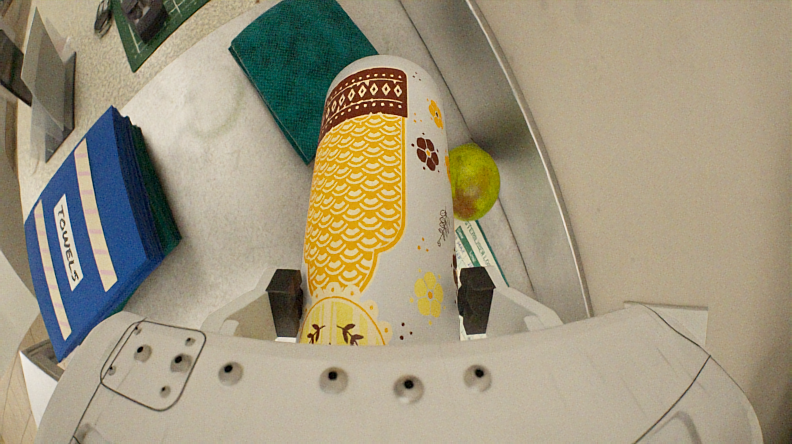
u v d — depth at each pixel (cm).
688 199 15.1
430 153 12.8
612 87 18.6
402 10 33.8
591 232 27.9
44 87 9.8
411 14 33.5
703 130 11.6
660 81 13.9
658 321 5.6
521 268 39.3
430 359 5.7
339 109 13.5
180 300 22.3
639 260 22.7
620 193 22.4
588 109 21.9
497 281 10.0
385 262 10.1
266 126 26.8
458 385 5.1
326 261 10.6
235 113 25.5
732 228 10.7
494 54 26.8
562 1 18.5
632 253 23.4
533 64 24.9
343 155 12.1
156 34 23.7
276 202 27.0
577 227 29.6
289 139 24.7
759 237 7.4
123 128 15.7
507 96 28.3
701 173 13.0
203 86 24.0
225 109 25.0
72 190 11.7
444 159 13.9
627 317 6.2
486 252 36.1
